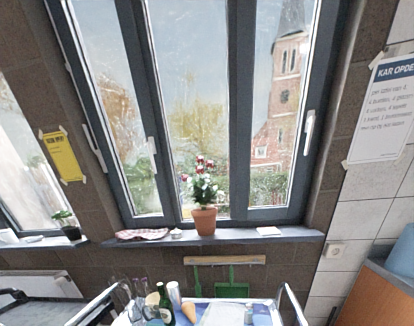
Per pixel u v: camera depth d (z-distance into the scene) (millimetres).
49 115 795
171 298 773
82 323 837
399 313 715
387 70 573
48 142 857
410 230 685
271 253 1005
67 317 890
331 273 1015
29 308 997
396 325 728
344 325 1086
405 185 734
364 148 688
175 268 1175
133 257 1179
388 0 503
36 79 729
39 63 700
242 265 1083
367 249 907
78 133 843
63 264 1326
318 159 801
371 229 850
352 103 628
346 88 610
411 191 742
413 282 686
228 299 852
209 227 922
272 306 781
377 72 578
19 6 622
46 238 1285
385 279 786
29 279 1215
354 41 554
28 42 671
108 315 1609
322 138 765
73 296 1306
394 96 602
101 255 1213
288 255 996
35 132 842
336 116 654
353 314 1002
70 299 1002
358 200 792
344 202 804
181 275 1201
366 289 902
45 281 1202
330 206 822
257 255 1009
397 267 745
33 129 839
